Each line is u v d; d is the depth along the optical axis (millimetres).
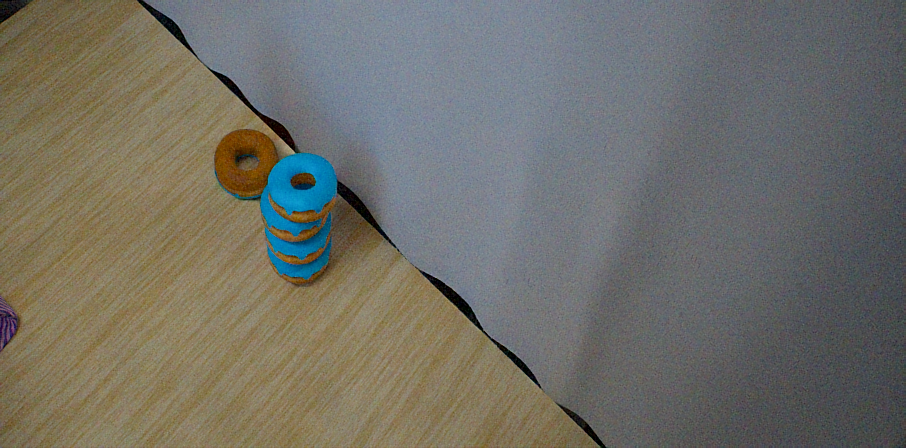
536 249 1018
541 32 830
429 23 928
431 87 983
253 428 1093
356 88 1125
